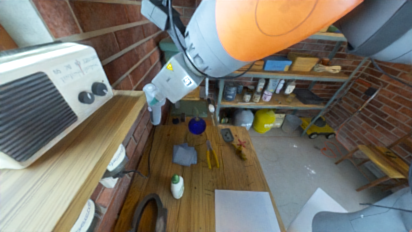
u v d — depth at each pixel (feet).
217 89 5.862
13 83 0.379
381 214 1.254
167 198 1.667
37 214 0.346
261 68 4.328
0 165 0.401
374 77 5.382
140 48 1.986
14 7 0.692
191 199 1.678
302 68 4.594
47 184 0.405
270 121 5.961
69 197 0.383
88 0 1.055
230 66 0.596
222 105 5.064
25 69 0.403
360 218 1.366
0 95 0.356
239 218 1.555
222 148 2.342
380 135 5.147
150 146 2.264
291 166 5.336
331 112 7.106
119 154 0.790
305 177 5.004
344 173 5.245
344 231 1.439
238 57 0.538
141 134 2.139
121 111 0.707
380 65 5.191
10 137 0.387
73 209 0.383
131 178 1.821
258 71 4.309
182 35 0.655
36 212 0.349
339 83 6.139
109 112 0.694
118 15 1.424
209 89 6.045
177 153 2.107
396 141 4.478
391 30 0.431
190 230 1.439
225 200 1.695
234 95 5.066
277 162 5.439
